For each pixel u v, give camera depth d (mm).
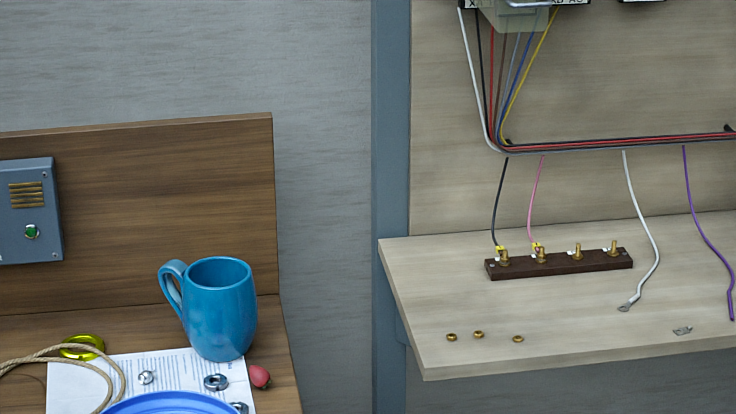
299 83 1639
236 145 1535
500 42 1473
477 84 1492
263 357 1507
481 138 1525
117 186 1533
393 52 1470
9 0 1523
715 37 1515
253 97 1637
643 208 1609
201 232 1580
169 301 1511
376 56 1469
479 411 1928
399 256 1524
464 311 1410
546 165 1557
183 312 1477
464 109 1504
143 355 1507
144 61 1590
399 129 1515
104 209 1544
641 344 1346
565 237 1565
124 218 1554
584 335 1364
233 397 1431
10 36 1544
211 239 1587
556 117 1529
